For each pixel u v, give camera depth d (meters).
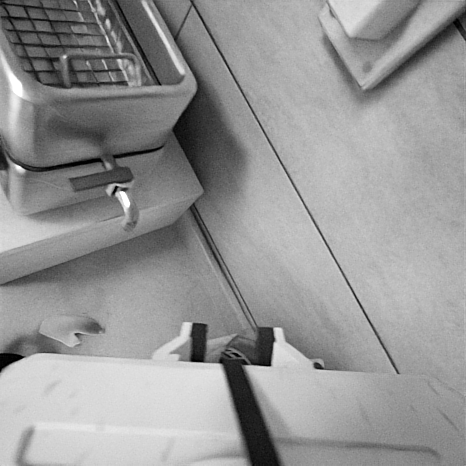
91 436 0.115
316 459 0.112
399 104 0.287
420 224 0.305
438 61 0.258
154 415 0.122
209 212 0.534
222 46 0.409
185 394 0.132
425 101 0.273
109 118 0.256
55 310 0.445
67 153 0.272
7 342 0.405
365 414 0.128
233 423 0.121
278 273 0.462
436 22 0.232
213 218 0.531
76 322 0.446
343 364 0.427
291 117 0.369
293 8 0.329
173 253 0.569
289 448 0.115
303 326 0.458
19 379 0.135
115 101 0.242
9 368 0.141
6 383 0.132
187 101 0.290
